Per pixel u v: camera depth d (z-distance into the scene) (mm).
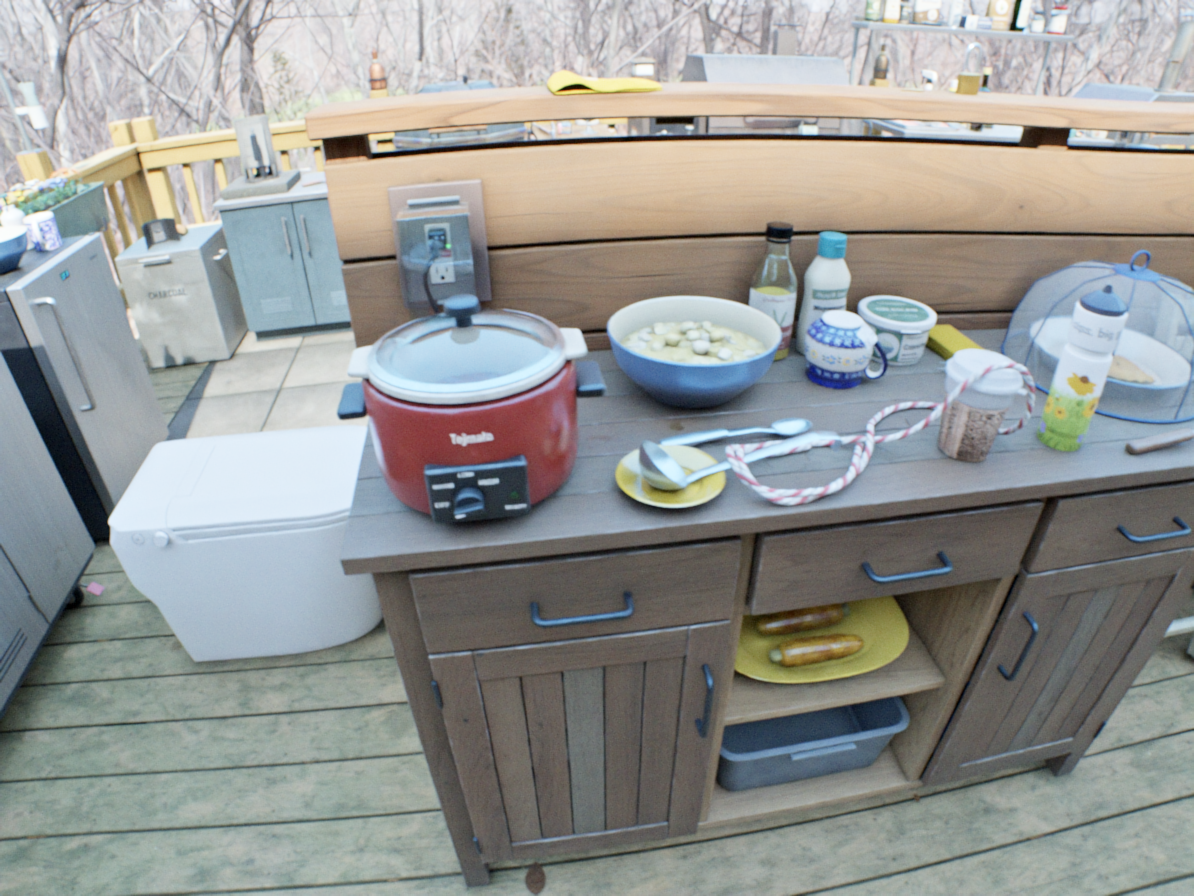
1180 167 1086
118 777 1460
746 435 937
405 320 1079
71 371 1869
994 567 938
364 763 1514
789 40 3212
